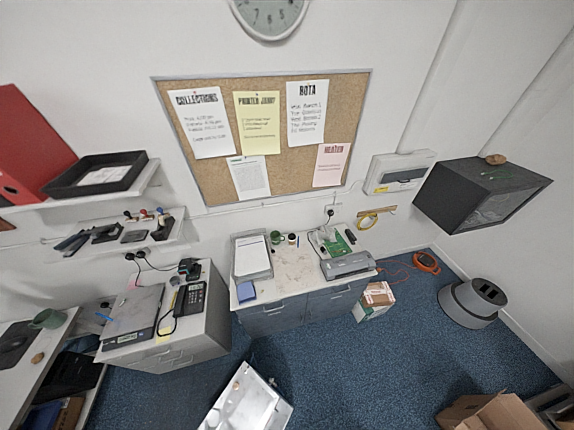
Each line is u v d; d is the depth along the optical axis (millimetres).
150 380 1491
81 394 1278
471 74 996
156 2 588
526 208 1509
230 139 915
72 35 593
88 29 592
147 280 1331
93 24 588
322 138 1024
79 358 1231
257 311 1228
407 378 1486
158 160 886
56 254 863
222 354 1520
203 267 1406
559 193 1332
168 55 675
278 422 1048
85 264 1253
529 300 1586
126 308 1133
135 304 1150
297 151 1046
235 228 1362
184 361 1395
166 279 1336
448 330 1733
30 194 616
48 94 669
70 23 576
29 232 1005
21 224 965
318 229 1533
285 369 1534
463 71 975
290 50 748
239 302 1103
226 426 770
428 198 1504
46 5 545
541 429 1007
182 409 1370
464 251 2036
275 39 688
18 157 599
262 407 809
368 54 821
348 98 917
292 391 1436
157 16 608
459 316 1724
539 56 1019
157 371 1404
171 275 1359
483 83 1049
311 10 684
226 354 1551
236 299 1129
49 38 586
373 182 1245
